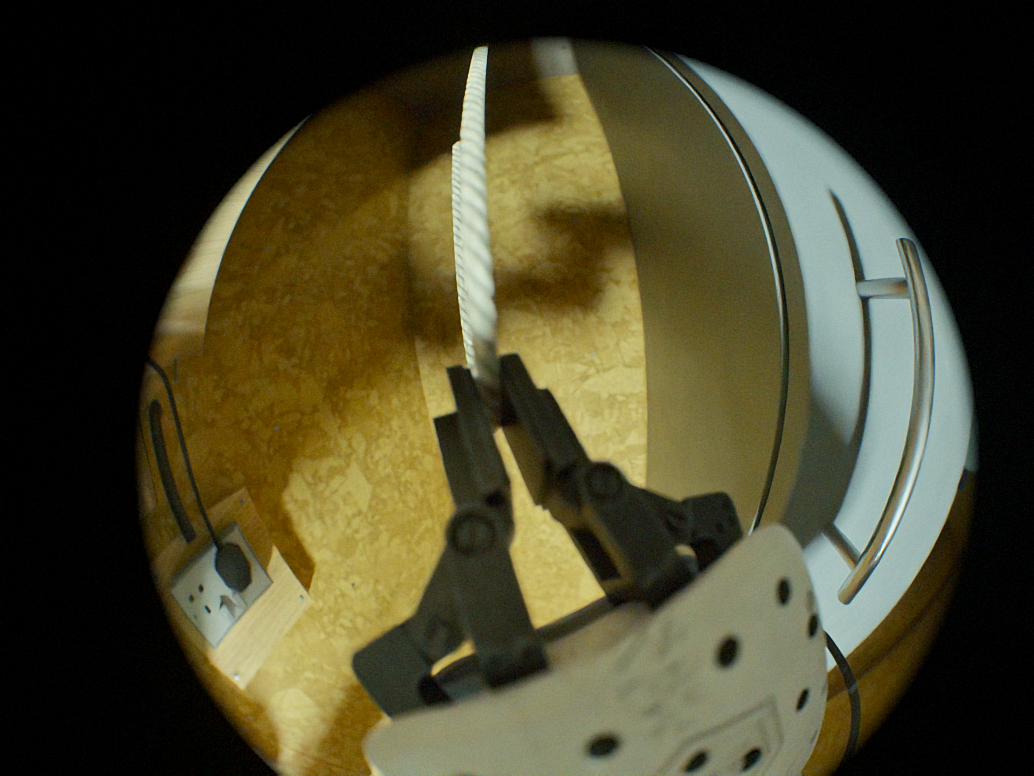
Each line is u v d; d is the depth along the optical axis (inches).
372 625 12.88
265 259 3.86
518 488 24.12
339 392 12.51
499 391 2.61
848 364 2.02
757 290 3.11
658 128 2.64
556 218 13.80
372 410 15.69
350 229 9.12
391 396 17.63
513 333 18.40
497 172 11.93
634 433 19.91
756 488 4.28
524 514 25.29
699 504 2.42
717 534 2.27
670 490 12.34
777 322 2.85
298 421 9.48
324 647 8.15
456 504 1.97
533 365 19.20
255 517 5.87
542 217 13.89
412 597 18.02
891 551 2.72
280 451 8.27
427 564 20.92
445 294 17.72
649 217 8.10
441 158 10.82
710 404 6.69
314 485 10.64
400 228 14.09
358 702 8.25
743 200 2.09
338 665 8.50
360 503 14.33
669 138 2.65
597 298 16.23
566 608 31.01
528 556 27.78
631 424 19.67
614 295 15.90
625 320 16.54
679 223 5.38
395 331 17.18
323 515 11.09
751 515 4.43
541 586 29.76
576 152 10.23
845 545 2.43
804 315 2.15
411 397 20.11
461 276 4.05
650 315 13.34
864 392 2.04
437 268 16.74
